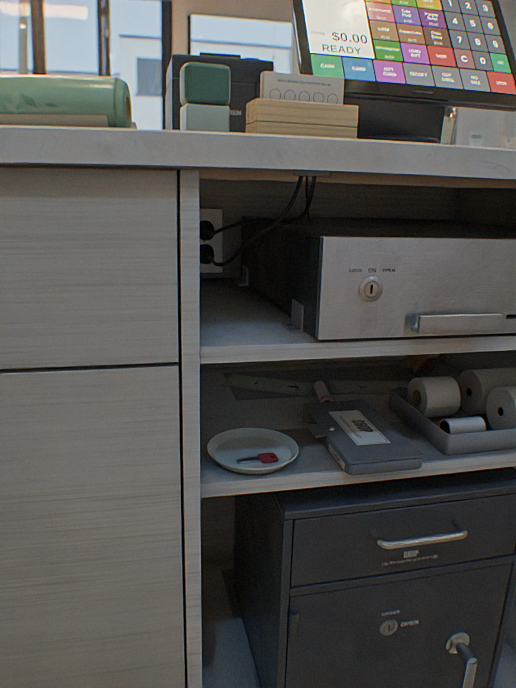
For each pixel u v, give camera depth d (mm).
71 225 499
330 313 574
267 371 1028
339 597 723
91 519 577
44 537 571
